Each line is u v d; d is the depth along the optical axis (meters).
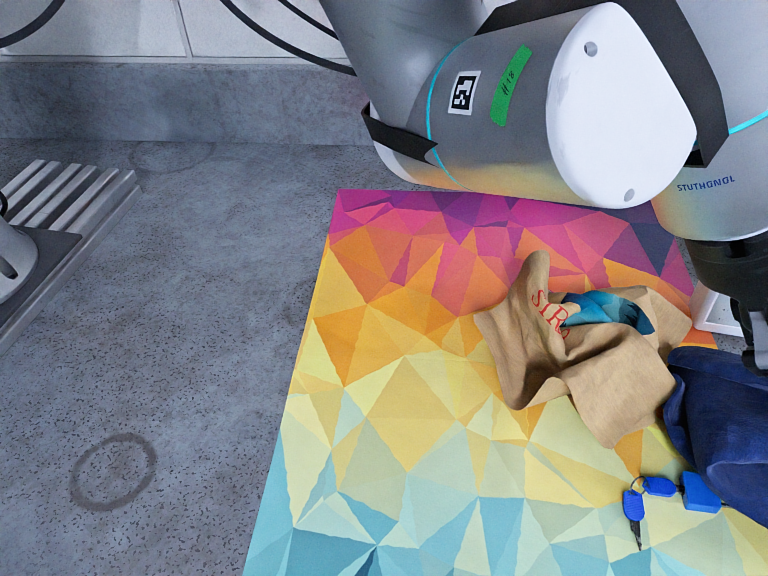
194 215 0.812
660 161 0.302
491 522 0.500
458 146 0.350
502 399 0.586
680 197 0.375
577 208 0.797
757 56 0.315
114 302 0.699
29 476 0.544
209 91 0.882
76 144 0.953
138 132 0.942
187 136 0.939
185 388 0.608
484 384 0.600
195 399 0.598
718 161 0.346
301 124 0.907
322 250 0.753
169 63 0.874
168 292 0.708
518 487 0.520
